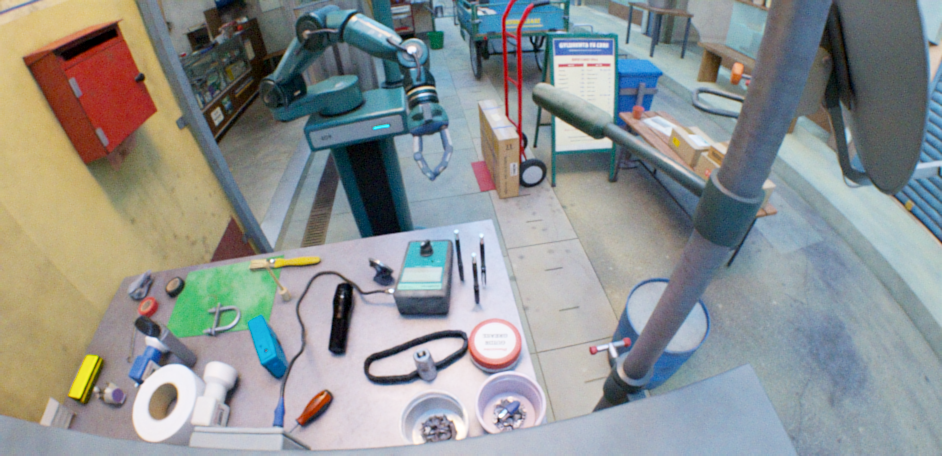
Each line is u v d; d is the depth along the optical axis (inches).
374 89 39.92
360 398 21.56
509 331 22.85
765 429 9.37
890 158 13.48
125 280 31.18
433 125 24.92
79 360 23.58
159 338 20.36
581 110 11.85
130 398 21.02
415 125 24.83
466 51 182.65
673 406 10.78
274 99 30.57
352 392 21.88
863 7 10.54
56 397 19.72
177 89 42.05
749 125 6.38
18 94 17.64
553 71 72.40
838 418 37.00
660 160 9.72
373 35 23.91
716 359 49.82
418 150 25.36
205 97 123.33
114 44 26.53
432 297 24.39
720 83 124.96
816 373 43.55
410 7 184.61
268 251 67.71
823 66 17.00
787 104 5.50
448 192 88.06
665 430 10.23
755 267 62.11
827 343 46.78
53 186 22.77
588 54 70.80
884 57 10.51
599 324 57.92
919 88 8.69
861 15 11.03
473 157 99.04
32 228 20.10
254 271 30.55
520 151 81.54
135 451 10.16
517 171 79.48
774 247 65.26
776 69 5.26
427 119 23.97
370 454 10.70
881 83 11.65
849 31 12.93
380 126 35.38
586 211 78.95
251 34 158.60
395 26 204.69
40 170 21.10
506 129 76.33
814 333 48.88
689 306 10.46
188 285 29.84
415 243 29.37
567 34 68.45
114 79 27.10
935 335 37.35
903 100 10.23
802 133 92.99
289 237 81.14
